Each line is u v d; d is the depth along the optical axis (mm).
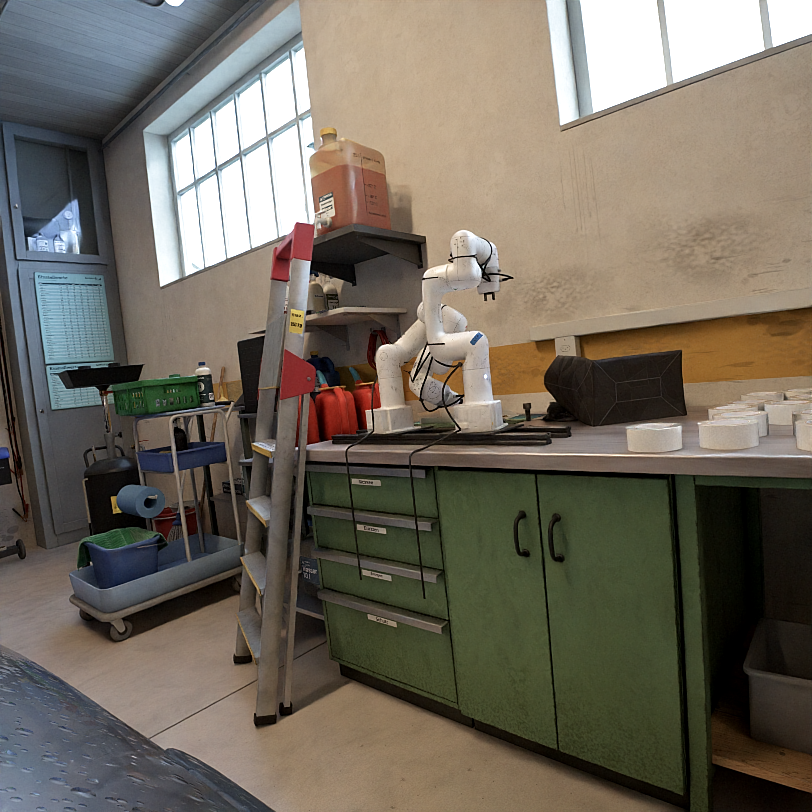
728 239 1771
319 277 3086
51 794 154
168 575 2669
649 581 1194
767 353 1738
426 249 2581
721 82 1723
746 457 1016
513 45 2173
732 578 1596
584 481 1268
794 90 1598
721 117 1737
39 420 4298
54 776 167
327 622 1993
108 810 157
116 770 190
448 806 1354
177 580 2706
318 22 2864
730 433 1088
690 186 1825
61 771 172
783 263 1679
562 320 2185
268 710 1772
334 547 1915
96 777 177
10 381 4406
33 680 278
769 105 1646
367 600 1834
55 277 4414
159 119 4099
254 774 1542
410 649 1730
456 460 1463
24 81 3711
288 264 2180
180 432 2855
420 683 1719
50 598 3177
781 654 1412
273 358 1946
